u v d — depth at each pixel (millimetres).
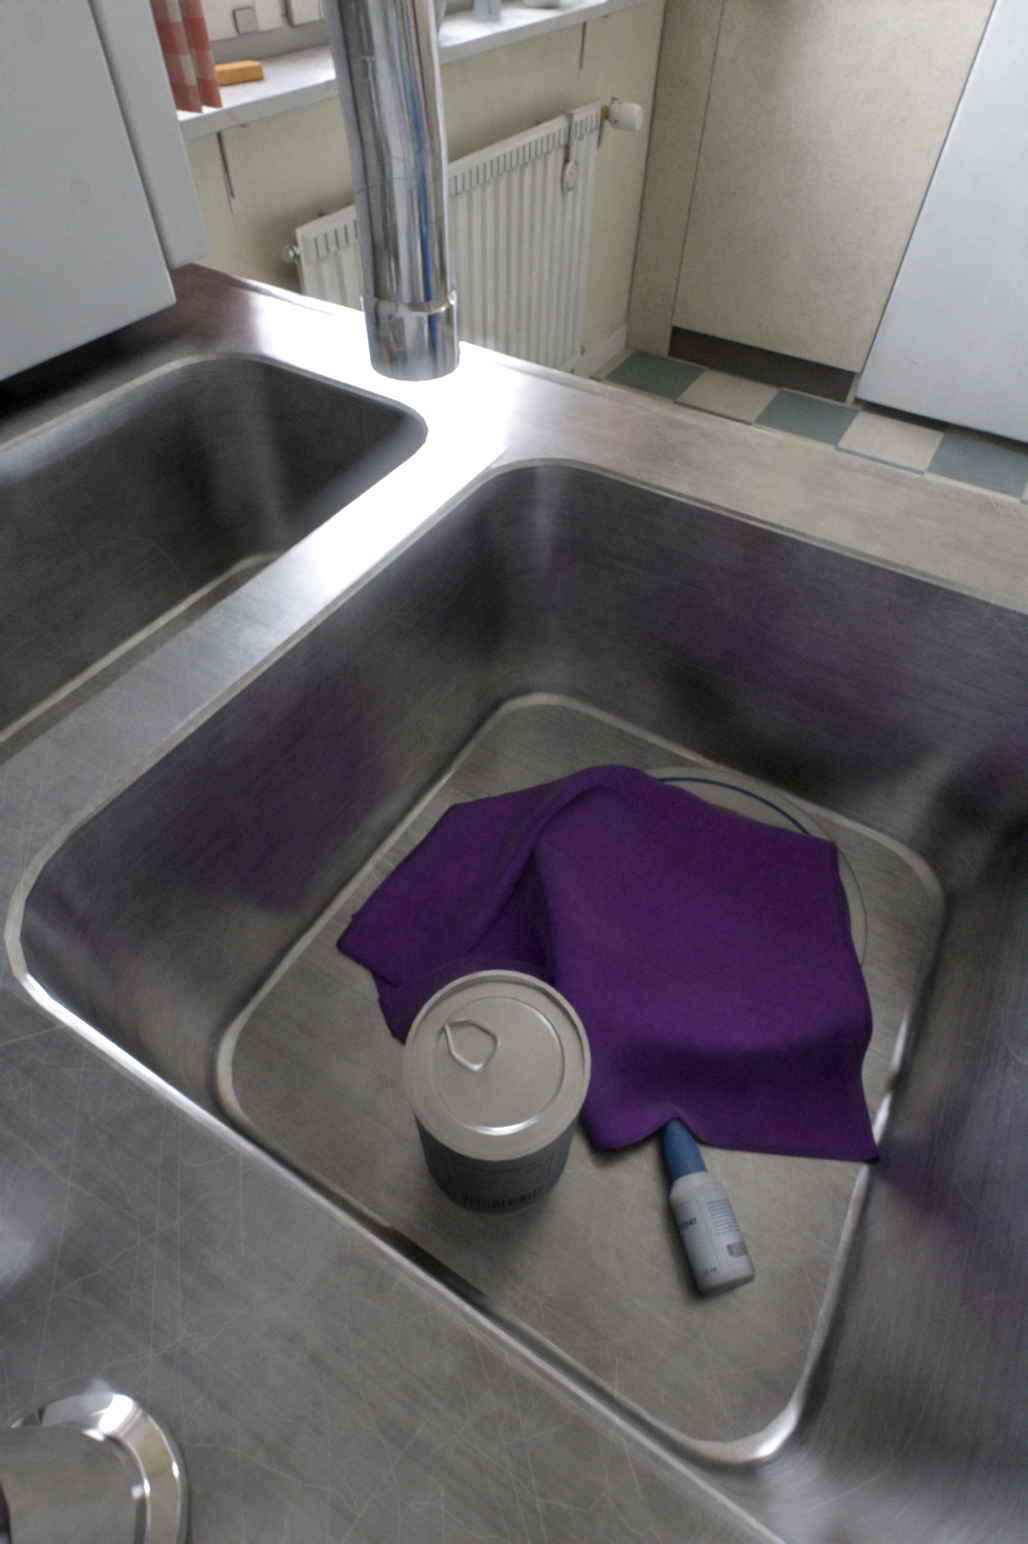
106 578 545
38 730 523
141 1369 194
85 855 304
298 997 443
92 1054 241
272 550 646
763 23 1932
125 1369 194
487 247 1640
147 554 566
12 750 512
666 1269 365
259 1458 184
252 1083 413
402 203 183
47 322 490
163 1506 173
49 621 521
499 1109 305
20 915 273
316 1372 194
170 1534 171
